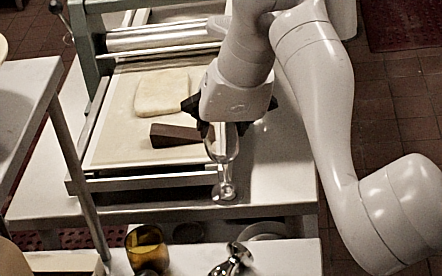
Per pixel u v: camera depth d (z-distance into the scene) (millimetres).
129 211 1576
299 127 1704
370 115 3162
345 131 747
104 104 1778
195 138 1573
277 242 1416
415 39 3570
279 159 1622
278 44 797
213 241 2365
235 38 921
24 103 1130
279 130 1709
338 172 719
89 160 1602
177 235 2420
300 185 1538
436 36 3554
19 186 1724
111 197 1625
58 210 1624
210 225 2429
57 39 4352
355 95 3305
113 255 1474
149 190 1620
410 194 650
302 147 1641
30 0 4913
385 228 658
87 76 1893
